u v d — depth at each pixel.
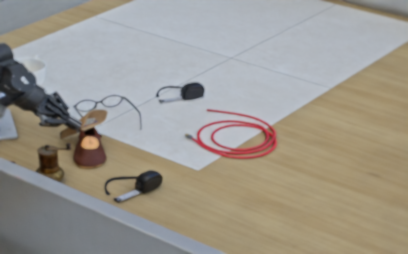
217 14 2.974
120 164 2.187
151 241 1.492
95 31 2.845
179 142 2.277
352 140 2.300
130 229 1.509
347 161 2.214
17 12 3.440
